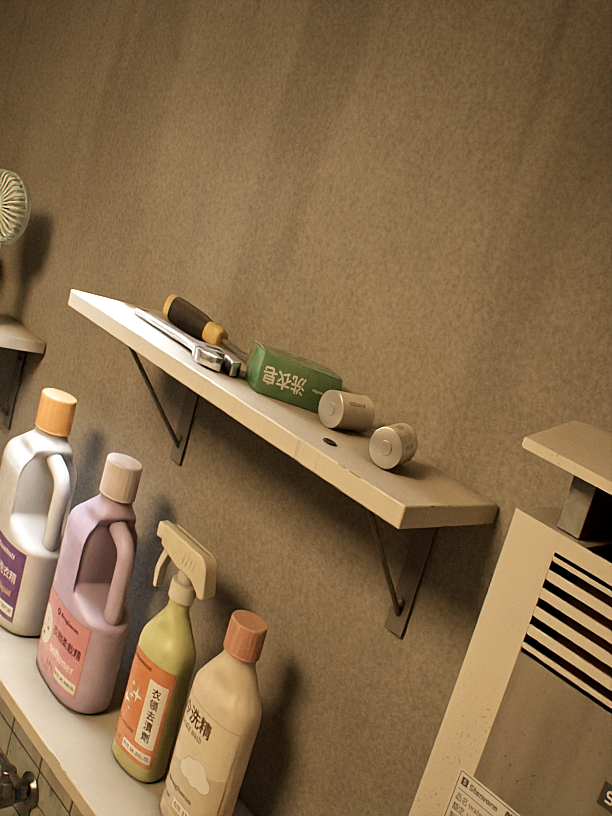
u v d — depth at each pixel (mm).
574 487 588
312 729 917
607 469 566
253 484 1006
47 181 1387
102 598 1020
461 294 831
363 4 945
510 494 779
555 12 780
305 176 987
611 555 702
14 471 1108
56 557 1107
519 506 772
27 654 1080
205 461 1066
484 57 831
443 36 867
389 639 858
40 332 1362
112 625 998
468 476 811
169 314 1009
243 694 841
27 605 1101
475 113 834
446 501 709
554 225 768
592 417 730
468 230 831
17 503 1108
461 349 827
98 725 1003
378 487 661
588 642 557
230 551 1024
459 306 832
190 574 911
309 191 980
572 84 764
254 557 996
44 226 1381
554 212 769
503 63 816
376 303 902
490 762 598
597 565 557
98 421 1230
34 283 1388
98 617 994
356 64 946
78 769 912
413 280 872
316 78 987
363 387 906
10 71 1517
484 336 810
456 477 820
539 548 587
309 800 911
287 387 836
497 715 598
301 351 970
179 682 918
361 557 890
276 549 973
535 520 591
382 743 853
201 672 875
